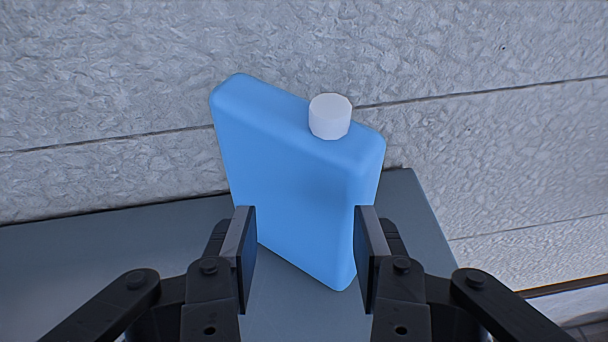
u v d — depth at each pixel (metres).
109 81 0.228
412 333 0.080
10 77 0.215
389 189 0.313
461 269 0.109
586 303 0.811
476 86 0.281
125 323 0.094
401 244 0.130
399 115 0.290
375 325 0.082
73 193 0.293
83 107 0.238
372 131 0.172
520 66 0.274
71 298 0.258
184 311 0.087
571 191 0.425
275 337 0.241
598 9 0.248
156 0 0.197
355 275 0.267
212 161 0.293
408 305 0.088
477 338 0.103
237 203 0.252
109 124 0.251
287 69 0.243
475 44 0.253
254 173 0.212
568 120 0.329
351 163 0.162
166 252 0.280
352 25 0.227
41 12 0.192
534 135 0.337
